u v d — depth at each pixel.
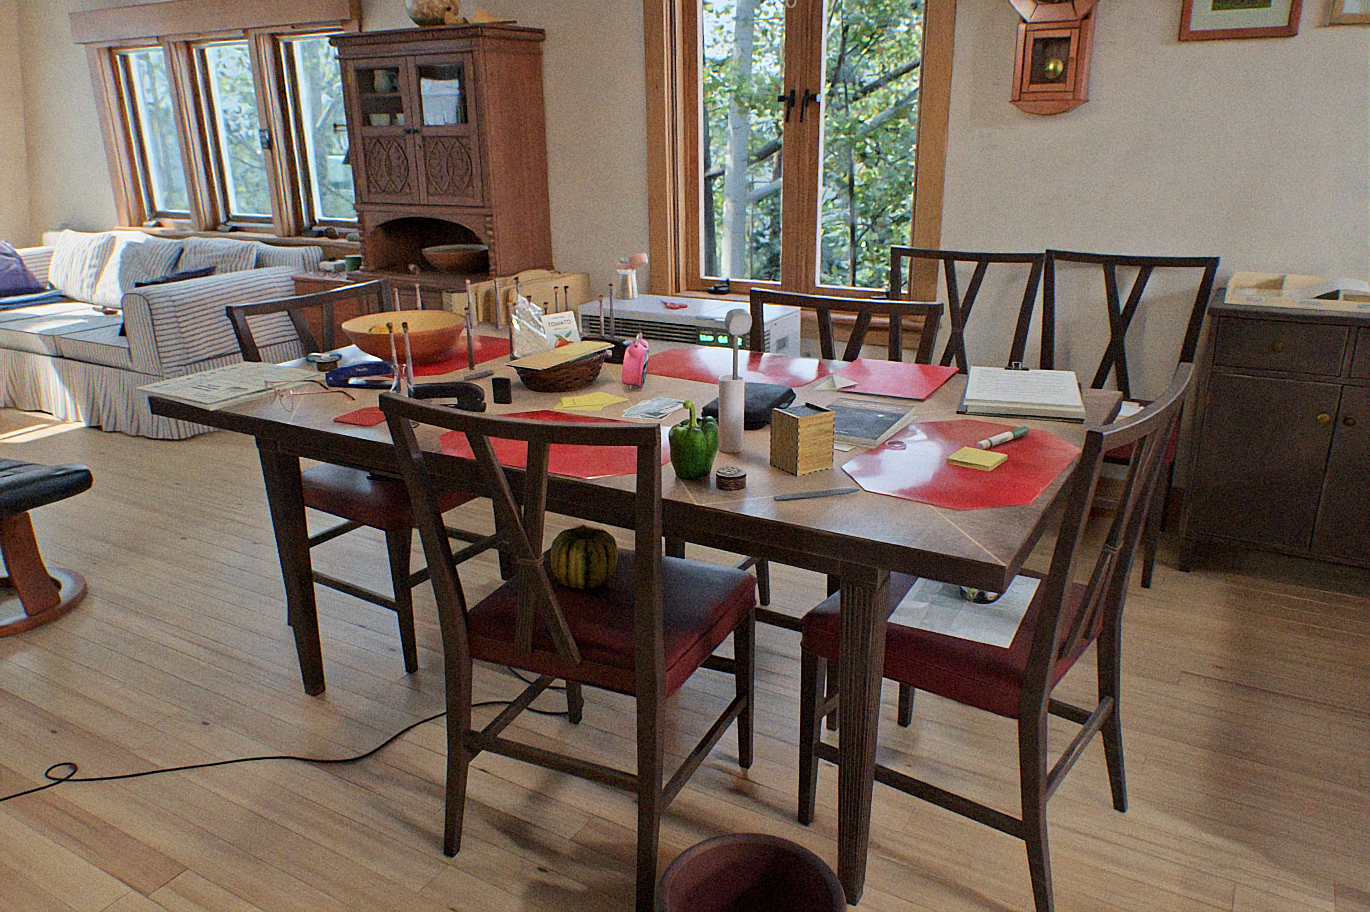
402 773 2.147
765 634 2.697
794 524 1.465
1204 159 2.996
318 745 2.248
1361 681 2.428
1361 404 2.643
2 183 6.097
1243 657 2.543
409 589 2.474
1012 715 1.621
